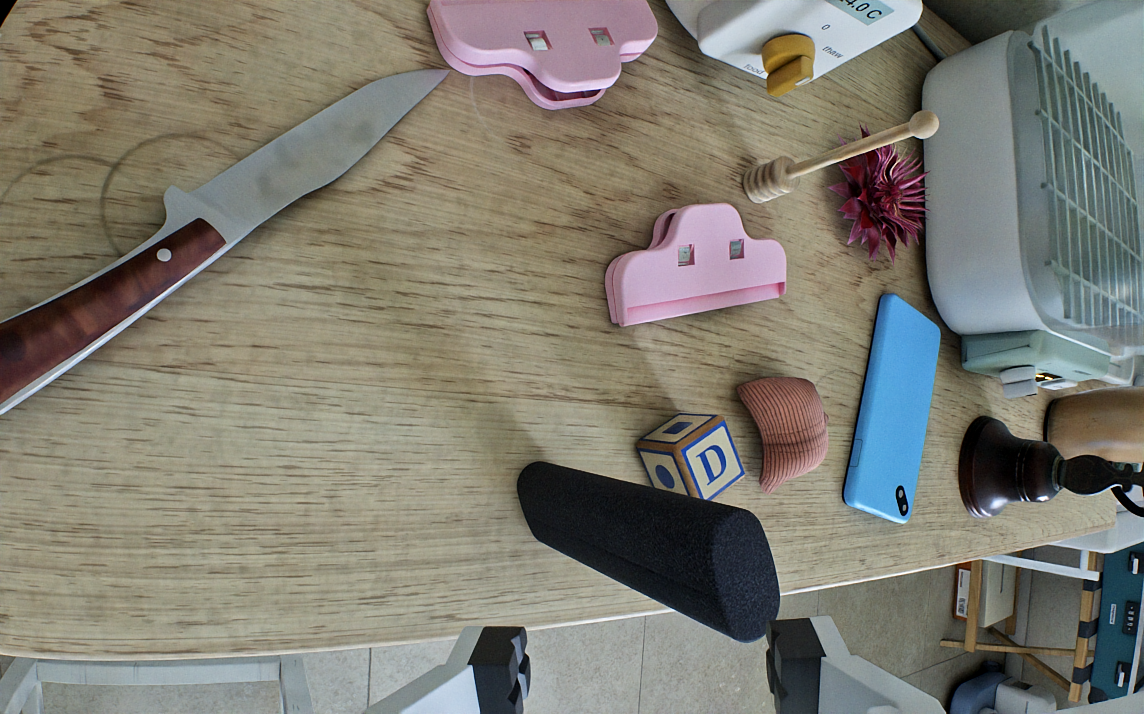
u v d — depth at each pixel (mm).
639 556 178
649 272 277
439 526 239
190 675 700
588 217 280
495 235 256
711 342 317
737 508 155
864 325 386
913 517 410
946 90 402
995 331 400
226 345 202
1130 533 701
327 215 221
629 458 288
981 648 1900
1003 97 365
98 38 179
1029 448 420
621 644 1278
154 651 185
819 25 267
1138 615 1446
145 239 189
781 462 312
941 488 431
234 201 198
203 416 198
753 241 310
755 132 340
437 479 240
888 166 372
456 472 244
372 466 227
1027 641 2165
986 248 372
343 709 983
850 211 361
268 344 209
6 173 165
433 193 242
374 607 225
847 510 371
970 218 382
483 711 127
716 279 300
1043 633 2117
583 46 260
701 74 320
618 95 291
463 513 245
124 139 185
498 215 257
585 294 278
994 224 367
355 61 227
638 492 186
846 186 366
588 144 281
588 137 281
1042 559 2166
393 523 230
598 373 280
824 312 365
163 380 191
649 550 172
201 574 195
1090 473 393
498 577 251
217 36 201
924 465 419
